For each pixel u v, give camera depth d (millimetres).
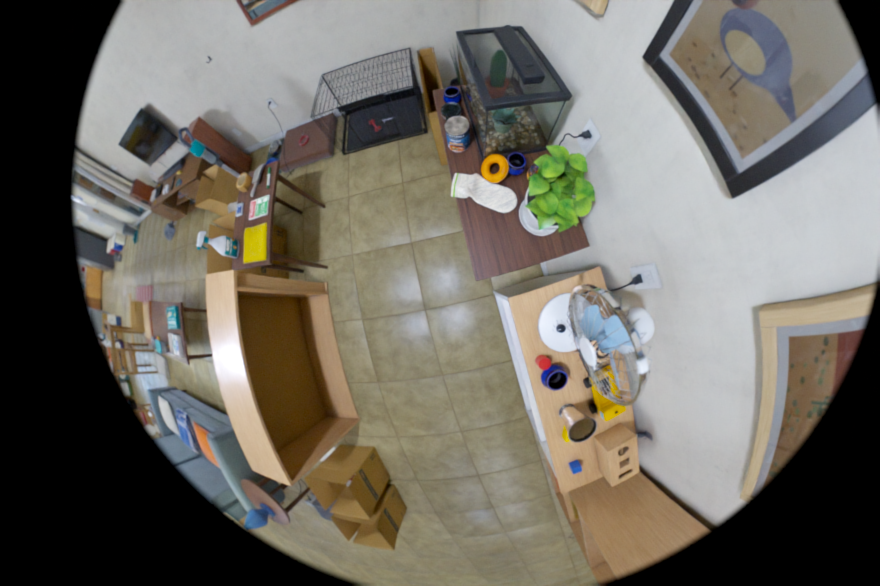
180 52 522
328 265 1388
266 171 975
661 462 282
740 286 222
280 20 885
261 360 702
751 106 163
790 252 129
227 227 1077
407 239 1482
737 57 157
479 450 931
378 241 1470
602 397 478
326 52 1278
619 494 266
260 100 1334
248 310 770
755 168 177
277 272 1219
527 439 964
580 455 417
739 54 151
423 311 1310
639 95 411
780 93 110
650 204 461
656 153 411
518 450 927
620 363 552
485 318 1304
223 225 1039
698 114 261
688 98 271
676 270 393
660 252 444
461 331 1270
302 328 1167
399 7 1178
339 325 1236
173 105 759
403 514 549
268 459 274
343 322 1247
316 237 1459
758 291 182
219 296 544
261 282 764
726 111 209
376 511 444
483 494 745
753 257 200
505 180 834
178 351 533
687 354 332
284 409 653
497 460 893
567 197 591
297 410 735
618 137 526
